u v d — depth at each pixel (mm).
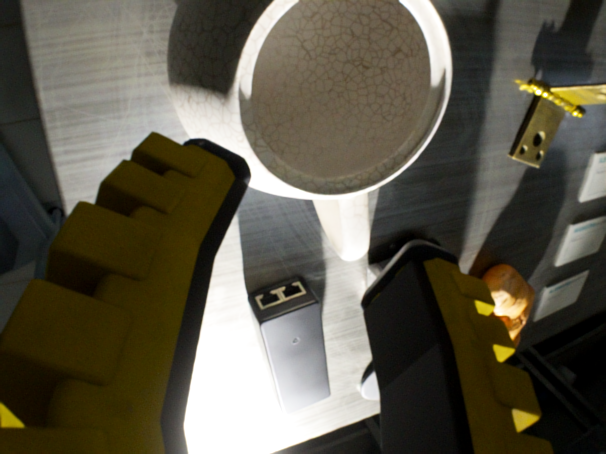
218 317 309
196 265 58
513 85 309
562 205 417
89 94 202
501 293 388
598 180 419
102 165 223
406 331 81
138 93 212
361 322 377
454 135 310
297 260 311
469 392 65
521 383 71
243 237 283
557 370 2327
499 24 276
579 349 2351
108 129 215
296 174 182
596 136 385
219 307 305
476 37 274
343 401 433
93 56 194
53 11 176
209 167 73
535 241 428
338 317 361
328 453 1692
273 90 234
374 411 470
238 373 348
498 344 77
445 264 89
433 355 72
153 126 224
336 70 240
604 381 2701
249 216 277
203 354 322
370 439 1771
